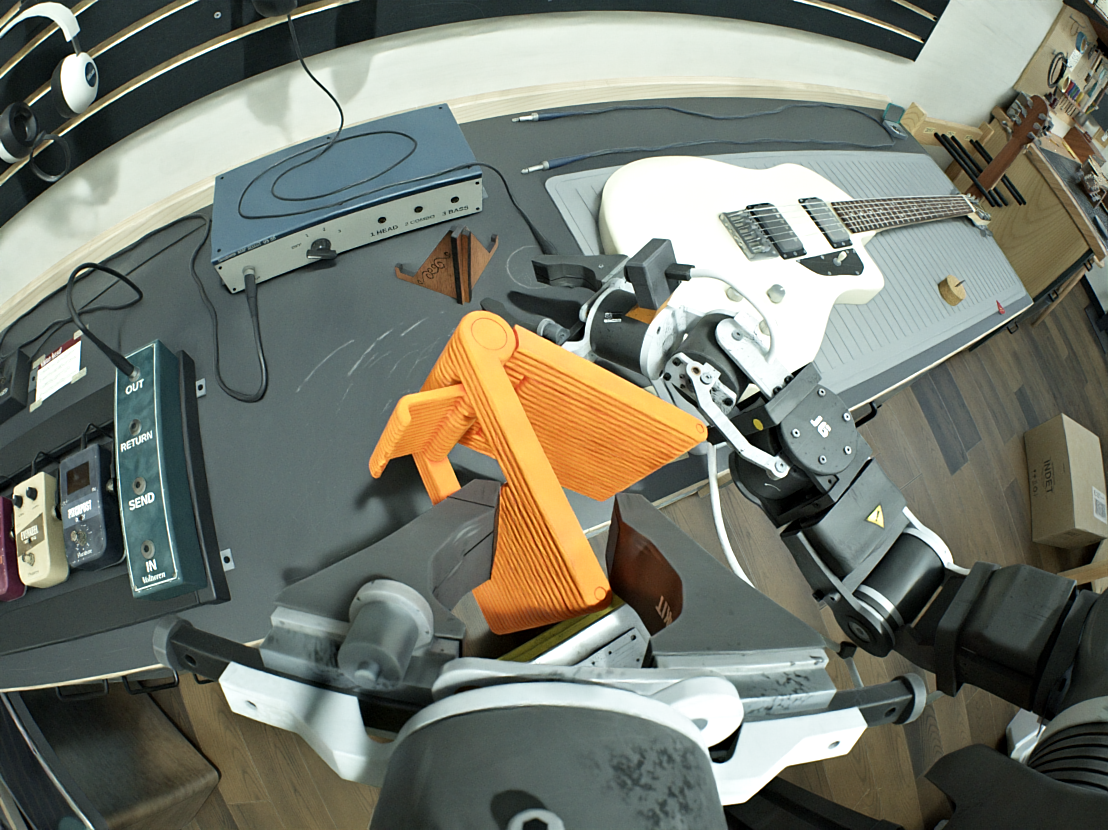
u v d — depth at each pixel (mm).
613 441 214
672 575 125
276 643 84
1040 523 1336
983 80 821
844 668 1164
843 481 279
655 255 305
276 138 559
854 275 553
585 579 146
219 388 472
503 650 1131
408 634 82
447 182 508
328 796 930
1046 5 429
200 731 932
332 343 503
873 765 1045
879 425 1463
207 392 468
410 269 545
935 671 215
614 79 686
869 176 725
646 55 661
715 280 520
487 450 235
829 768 1046
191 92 406
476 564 147
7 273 415
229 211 471
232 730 954
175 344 484
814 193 607
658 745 57
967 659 188
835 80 798
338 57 490
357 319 516
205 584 363
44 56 207
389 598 85
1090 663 98
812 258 552
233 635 385
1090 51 511
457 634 94
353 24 441
